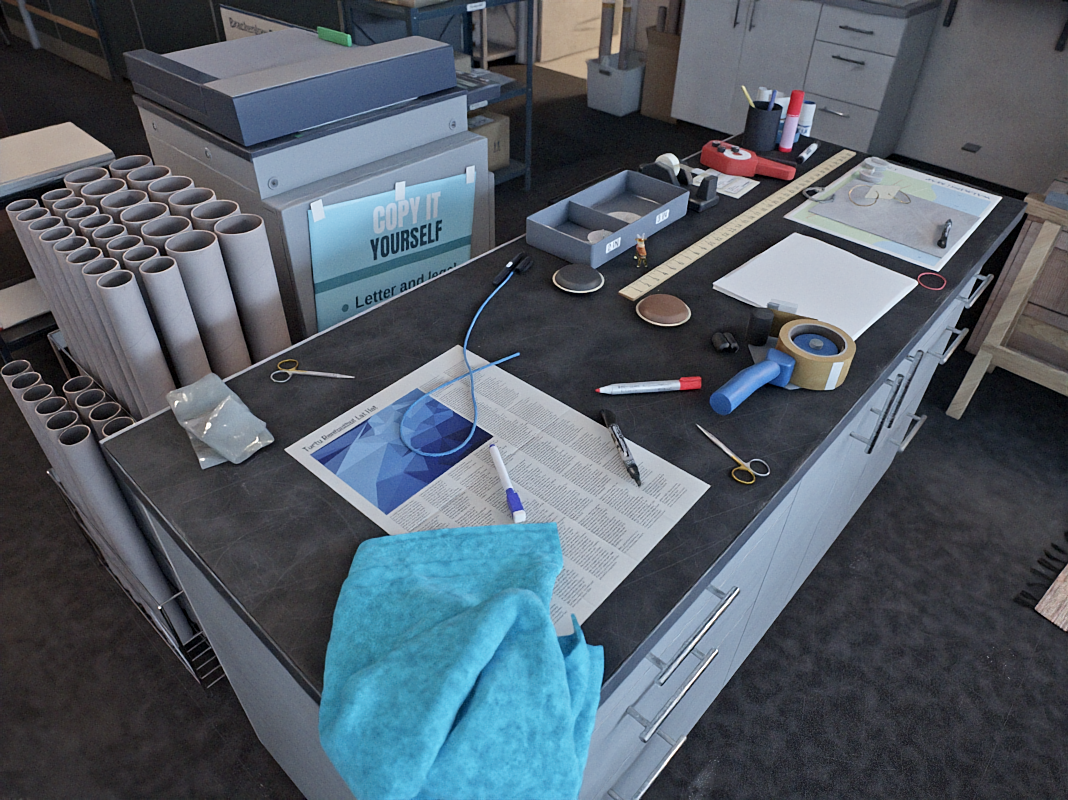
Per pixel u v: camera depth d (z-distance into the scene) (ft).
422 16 8.929
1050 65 10.775
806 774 4.800
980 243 4.435
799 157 5.316
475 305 3.719
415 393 3.156
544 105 15.469
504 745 1.813
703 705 4.611
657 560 2.492
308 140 4.536
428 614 2.191
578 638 2.084
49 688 5.115
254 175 4.410
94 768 4.693
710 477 2.806
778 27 11.910
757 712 5.141
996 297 8.193
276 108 4.374
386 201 4.951
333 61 4.764
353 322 3.575
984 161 12.055
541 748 1.823
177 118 4.779
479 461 2.842
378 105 4.898
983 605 5.871
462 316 3.637
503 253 4.153
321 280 4.845
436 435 2.951
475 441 2.929
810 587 5.994
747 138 5.527
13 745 4.780
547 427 3.005
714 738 4.989
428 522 2.596
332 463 2.813
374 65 4.764
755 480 2.799
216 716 5.014
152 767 4.719
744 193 4.893
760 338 3.446
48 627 5.503
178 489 2.688
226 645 3.373
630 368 3.336
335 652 2.130
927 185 5.121
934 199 4.930
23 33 19.463
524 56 17.837
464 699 1.882
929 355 5.246
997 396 8.045
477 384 3.214
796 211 4.698
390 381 3.221
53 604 5.665
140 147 13.255
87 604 5.679
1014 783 4.745
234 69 4.782
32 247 4.037
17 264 9.836
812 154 5.513
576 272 3.850
